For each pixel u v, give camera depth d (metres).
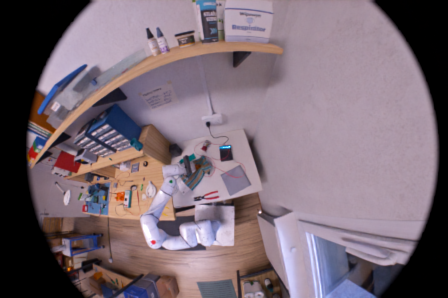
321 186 0.324
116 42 0.135
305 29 0.169
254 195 1.423
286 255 0.417
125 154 0.471
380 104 0.085
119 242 0.880
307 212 0.412
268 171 0.906
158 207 0.439
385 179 0.091
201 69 0.388
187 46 0.212
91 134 0.264
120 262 0.694
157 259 0.893
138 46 0.196
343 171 0.221
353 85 0.133
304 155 0.418
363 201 0.144
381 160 0.102
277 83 0.473
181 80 0.421
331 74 0.181
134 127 0.479
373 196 0.117
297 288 0.282
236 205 1.363
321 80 0.225
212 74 0.441
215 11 0.122
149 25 0.150
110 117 0.292
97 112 0.314
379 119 0.095
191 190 0.725
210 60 0.369
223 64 0.402
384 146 0.093
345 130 0.198
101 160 0.446
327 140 0.276
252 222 1.252
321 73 0.212
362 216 0.137
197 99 0.564
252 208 1.341
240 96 0.619
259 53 0.367
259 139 0.982
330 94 0.214
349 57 0.108
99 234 0.778
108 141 0.362
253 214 1.303
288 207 0.612
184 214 1.281
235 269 0.924
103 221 0.979
